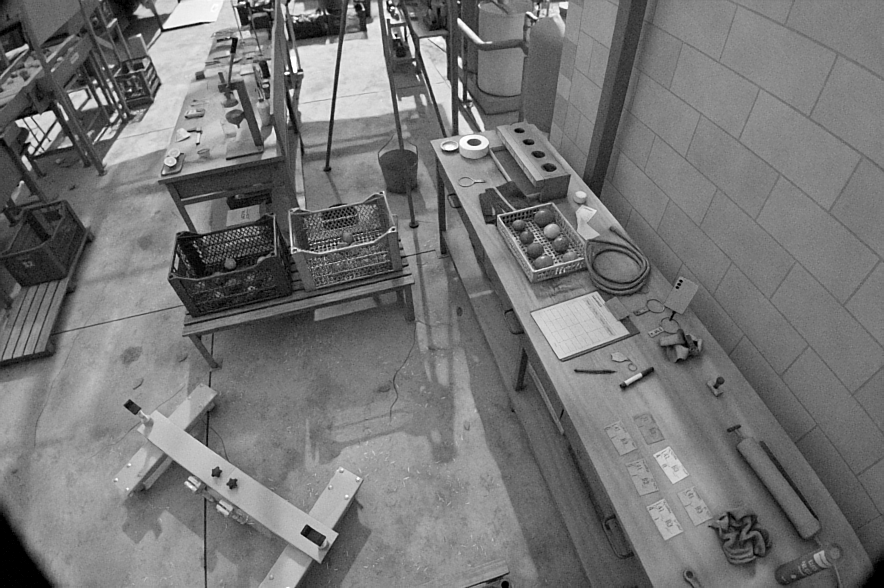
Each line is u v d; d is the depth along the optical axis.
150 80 4.925
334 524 1.778
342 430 2.220
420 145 4.096
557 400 1.513
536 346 1.552
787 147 1.304
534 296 1.710
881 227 1.066
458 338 2.604
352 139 4.184
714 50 1.485
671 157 1.839
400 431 2.216
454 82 3.891
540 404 2.079
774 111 1.318
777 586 1.003
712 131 1.590
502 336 2.349
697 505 1.169
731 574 1.038
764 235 1.466
